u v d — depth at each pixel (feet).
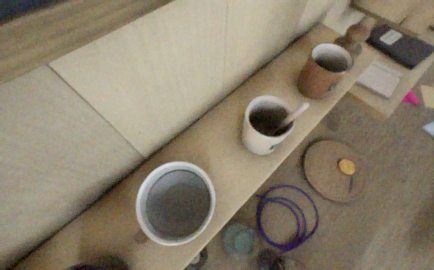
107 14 0.450
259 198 2.213
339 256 1.983
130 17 0.490
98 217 1.013
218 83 1.164
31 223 0.824
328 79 1.167
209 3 0.712
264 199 2.209
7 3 0.352
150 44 0.650
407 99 6.267
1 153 0.551
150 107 0.865
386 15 1.893
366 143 5.579
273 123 1.205
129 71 0.661
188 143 1.201
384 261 4.359
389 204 2.209
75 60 0.519
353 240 2.047
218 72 1.080
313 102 1.347
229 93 1.380
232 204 1.050
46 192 0.765
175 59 0.778
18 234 0.815
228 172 1.126
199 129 1.244
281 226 2.091
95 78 0.592
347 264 1.956
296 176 2.329
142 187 0.937
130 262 0.931
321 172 2.295
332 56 1.273
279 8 1.095
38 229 0.882
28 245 0.910
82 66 0.542
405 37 2.894
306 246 2.014
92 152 0.795
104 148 0.831
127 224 1.001
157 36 0.648
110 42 0.552
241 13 0.884
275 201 2.180
